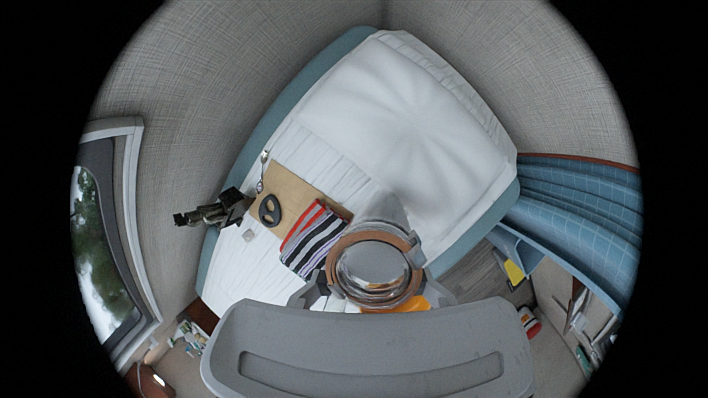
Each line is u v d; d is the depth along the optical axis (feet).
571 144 0.525
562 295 1.835
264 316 0.277
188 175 0.980
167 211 0.919
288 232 1.282
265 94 1.129
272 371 0.181
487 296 4.378
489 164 0.832
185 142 0.748
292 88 1.012
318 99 0.863
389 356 0.209
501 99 1.004
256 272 1.528
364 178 1.154
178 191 0.955
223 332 0.215
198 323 2.319
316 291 0.409
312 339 0.242
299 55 0.997
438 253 1.259
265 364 0.191
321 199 1.216
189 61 0.339
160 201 0.782
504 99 0.969
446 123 0.783
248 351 0.201
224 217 1.042
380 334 0.248
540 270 2.820
